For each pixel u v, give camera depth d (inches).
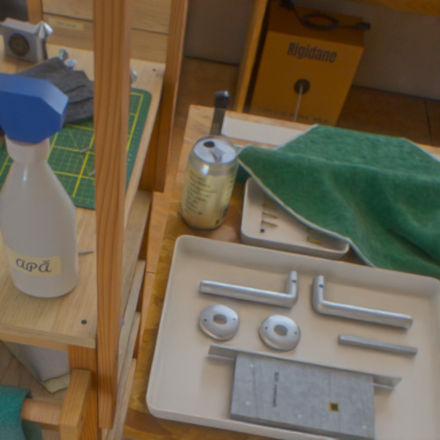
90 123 32.47
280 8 82.27
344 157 36.68
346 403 26.51
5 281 26.27
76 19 71.91
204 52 96.61
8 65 34.76
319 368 27.30
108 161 17.44
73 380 27.03
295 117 86.08
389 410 27.29
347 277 31.12
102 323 24.28
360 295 30.87
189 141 36.37
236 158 29.24
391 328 29.89
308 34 79.32
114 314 23.68
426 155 37.57
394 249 32.66
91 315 25.72
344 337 28.82
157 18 70.39
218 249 30.84
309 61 81.40
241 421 26.26
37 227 22.32
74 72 34.12
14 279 25.52
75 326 25.34
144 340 28.19
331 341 29.09
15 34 33.86
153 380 26.41
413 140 91.53
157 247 74.62
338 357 28.62
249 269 31.10
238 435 25.98
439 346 29.19
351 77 82.40
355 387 26.97
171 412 24.99
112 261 21.05
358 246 31.75
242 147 33.27
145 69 35.85
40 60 35.32
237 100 80.58
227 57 96.75
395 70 94.58
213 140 29.60
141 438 26.18
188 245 30.90
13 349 34.25
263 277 30.90
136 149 31.68
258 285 30.57
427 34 89.42
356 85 97.56
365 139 37.75
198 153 28.96
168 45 33.88
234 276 30.74
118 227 19.75
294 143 36.95
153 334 28.43
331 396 26.62
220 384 27.17
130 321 45.46
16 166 21.07
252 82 92.76
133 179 30.57
